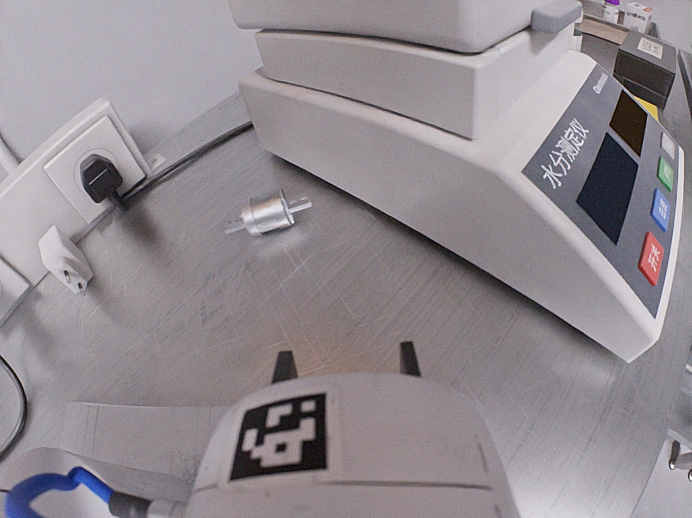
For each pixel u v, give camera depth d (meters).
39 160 0.230
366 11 0.129
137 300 0.234
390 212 0.222
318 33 0.167
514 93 0.151
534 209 0.131
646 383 0.130
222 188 0.298
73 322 0.231
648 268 0.120
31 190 0.234
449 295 0.194
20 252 0.245
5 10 0.183
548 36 0.154
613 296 0.121
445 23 0.109
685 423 0.480
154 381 0.189
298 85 0.214
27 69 0.242
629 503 0.095
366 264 0.218
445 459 0.053
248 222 0.230
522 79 0.151
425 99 0.145
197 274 0.239
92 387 0.190
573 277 0.135
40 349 0.219
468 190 0.155
